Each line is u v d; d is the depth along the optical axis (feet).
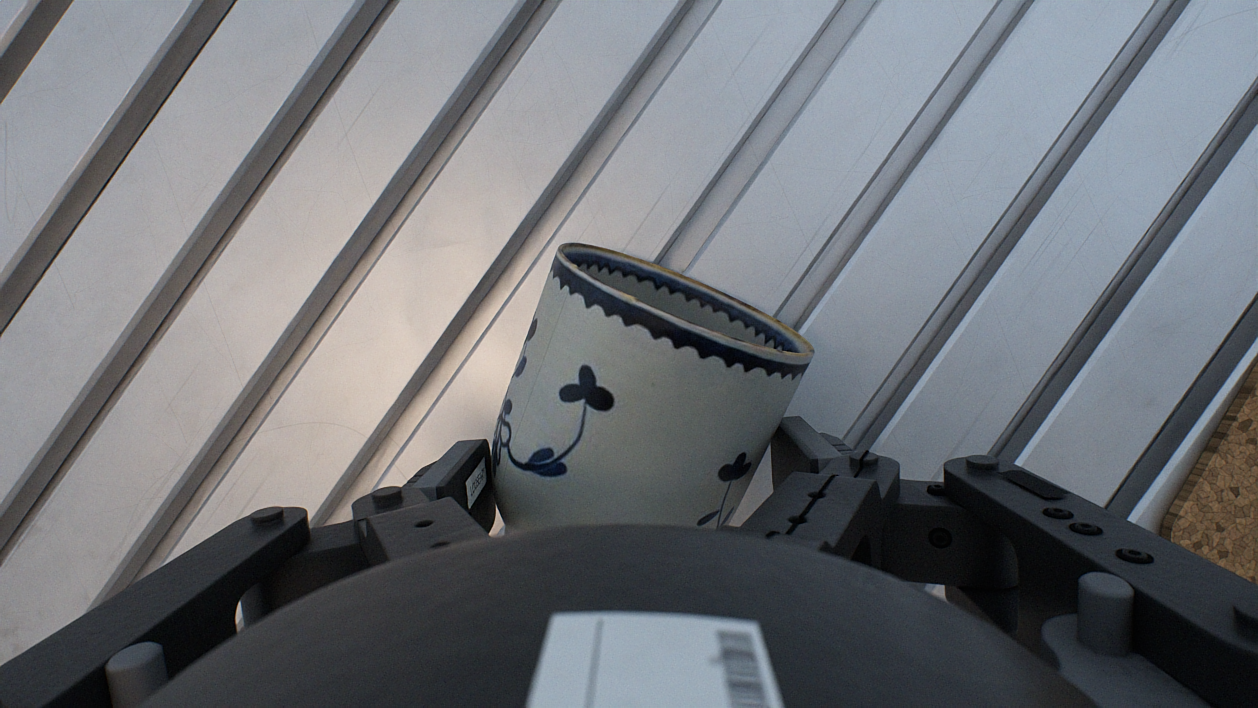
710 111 0.628
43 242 0.636
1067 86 0.633
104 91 0.620
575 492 0.426
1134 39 0.672
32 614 0.627
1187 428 0.650
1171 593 0.219
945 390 0.636
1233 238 0.638
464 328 0.668
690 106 0.628
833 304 0.633
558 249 0.464
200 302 0.624
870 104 0.630
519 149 0.626
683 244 0.669
